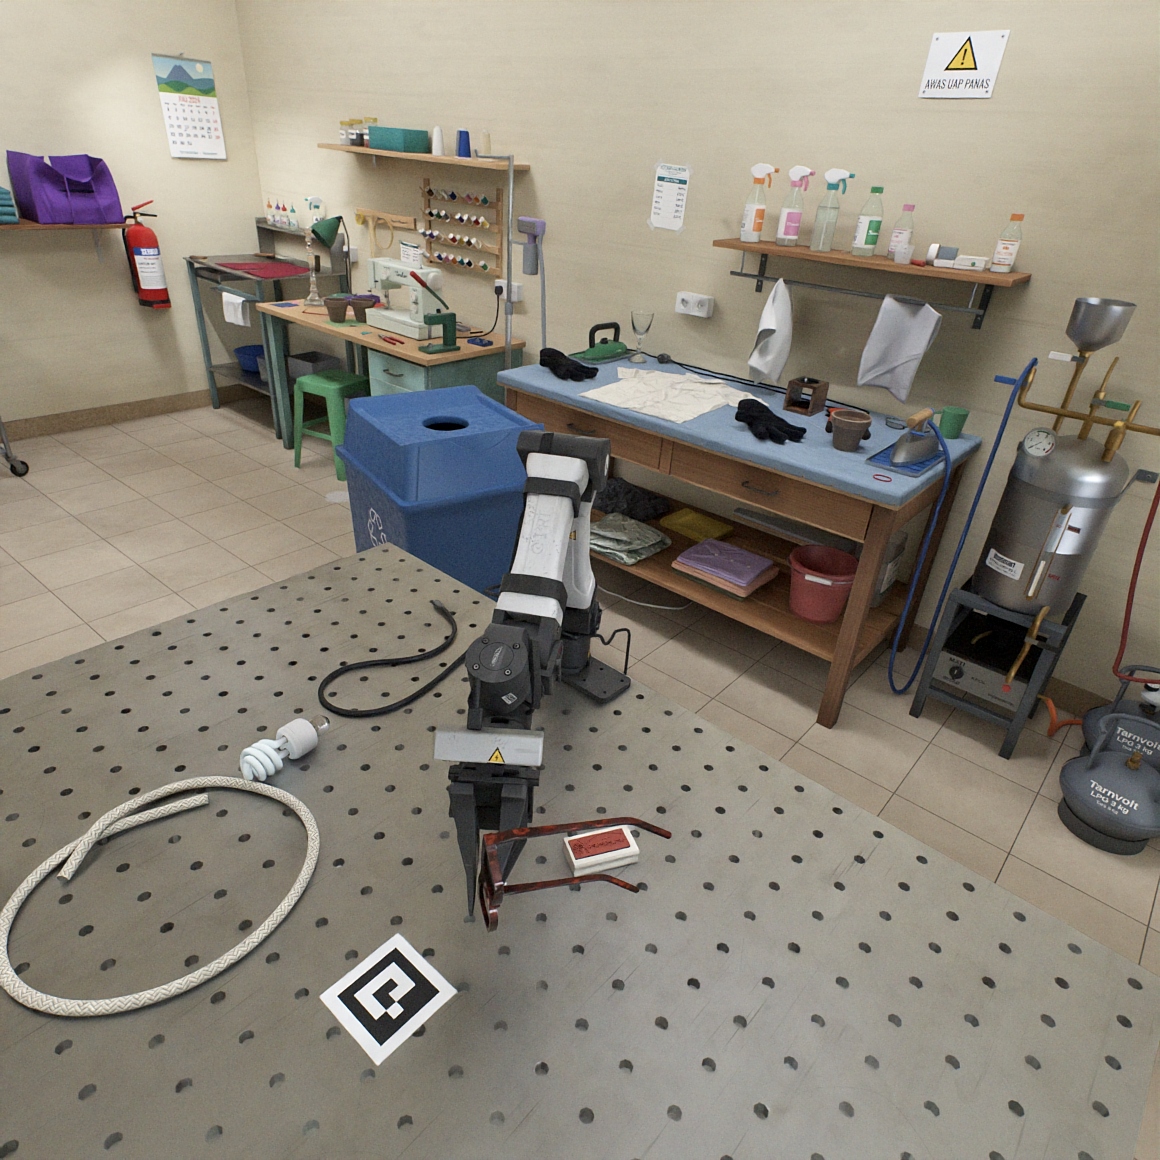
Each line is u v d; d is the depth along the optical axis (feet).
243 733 3.371
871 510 7.017
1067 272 7.348
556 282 11.238
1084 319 6.715
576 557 3.336
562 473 2.772
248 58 14.065
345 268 14.215
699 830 3.045
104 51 12.677
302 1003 2.370
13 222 11.892
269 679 3.703
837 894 2.828
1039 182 7.266
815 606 8.265
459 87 11.218
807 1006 2.457
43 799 3.003
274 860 2.809
